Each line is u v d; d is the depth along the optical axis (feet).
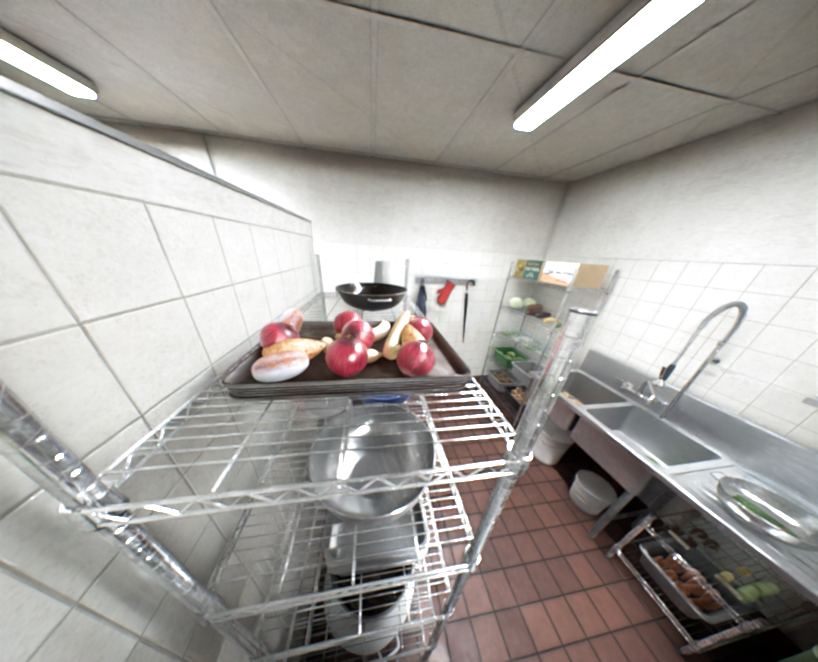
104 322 0.881
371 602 2.769
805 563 2.595
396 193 6.686
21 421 0.574
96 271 0.857
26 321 0.682
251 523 1.909
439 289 8.189
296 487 0.798
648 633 3.772
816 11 2.154
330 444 2.061
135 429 0.990
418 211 7.003
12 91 0.650
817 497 3.196
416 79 3.310
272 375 1.062
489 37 2.607
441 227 7.328
